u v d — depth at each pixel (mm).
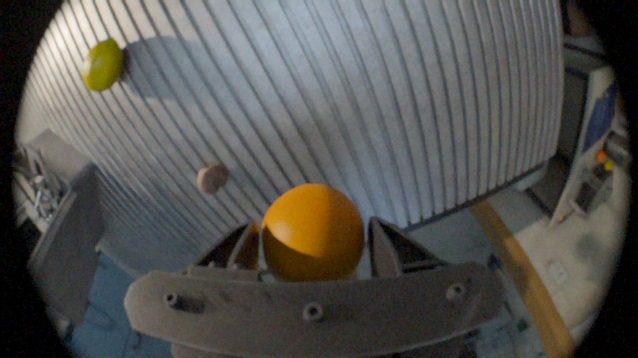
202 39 258
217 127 336
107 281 638
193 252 521
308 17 252
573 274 567
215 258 99
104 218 448
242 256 92
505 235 966
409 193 434
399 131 355
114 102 282
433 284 51
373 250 114
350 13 250
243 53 273
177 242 498
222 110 324
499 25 242
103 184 381
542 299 601
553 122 343
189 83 299
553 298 565
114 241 509
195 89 295
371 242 119
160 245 507
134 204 420
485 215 1138
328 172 395
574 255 625
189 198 420
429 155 384
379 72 300
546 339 492
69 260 242
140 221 457
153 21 230
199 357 55
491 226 1080
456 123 348
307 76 300
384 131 368
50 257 172
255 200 423
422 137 375
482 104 327
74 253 267
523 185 997
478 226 1884
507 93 312
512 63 278
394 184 418
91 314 476
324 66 293
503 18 234
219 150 358
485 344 2226
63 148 289
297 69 293
